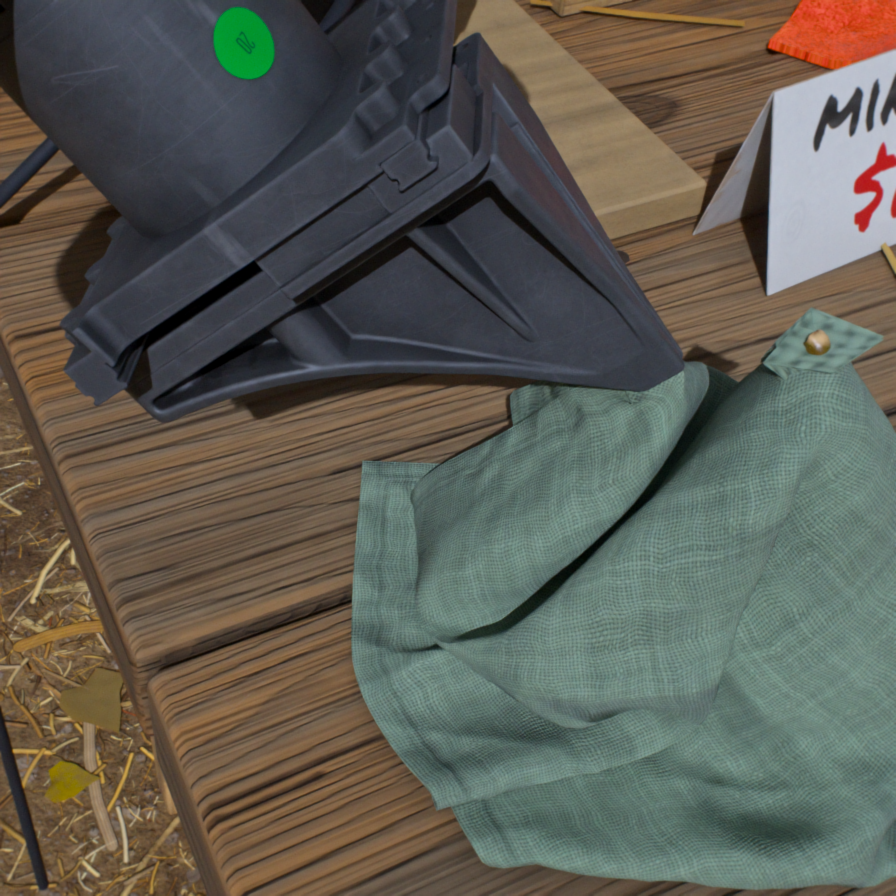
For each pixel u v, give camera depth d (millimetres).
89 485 408
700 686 322
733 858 321
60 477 413
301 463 419
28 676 1434
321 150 249
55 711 1406
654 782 342
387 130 249
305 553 393
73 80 253
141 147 260
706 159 555
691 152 558
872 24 621
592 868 320
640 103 583
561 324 304
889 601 324
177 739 348
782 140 465
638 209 505
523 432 361
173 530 397
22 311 463
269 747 347
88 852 1299
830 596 319
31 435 459
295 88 264
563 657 321
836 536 313
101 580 385
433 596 353
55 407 431
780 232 482
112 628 388
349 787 340
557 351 309
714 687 324
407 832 332
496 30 588
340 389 445
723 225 522
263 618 379
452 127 249
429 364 303
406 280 297
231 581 385
